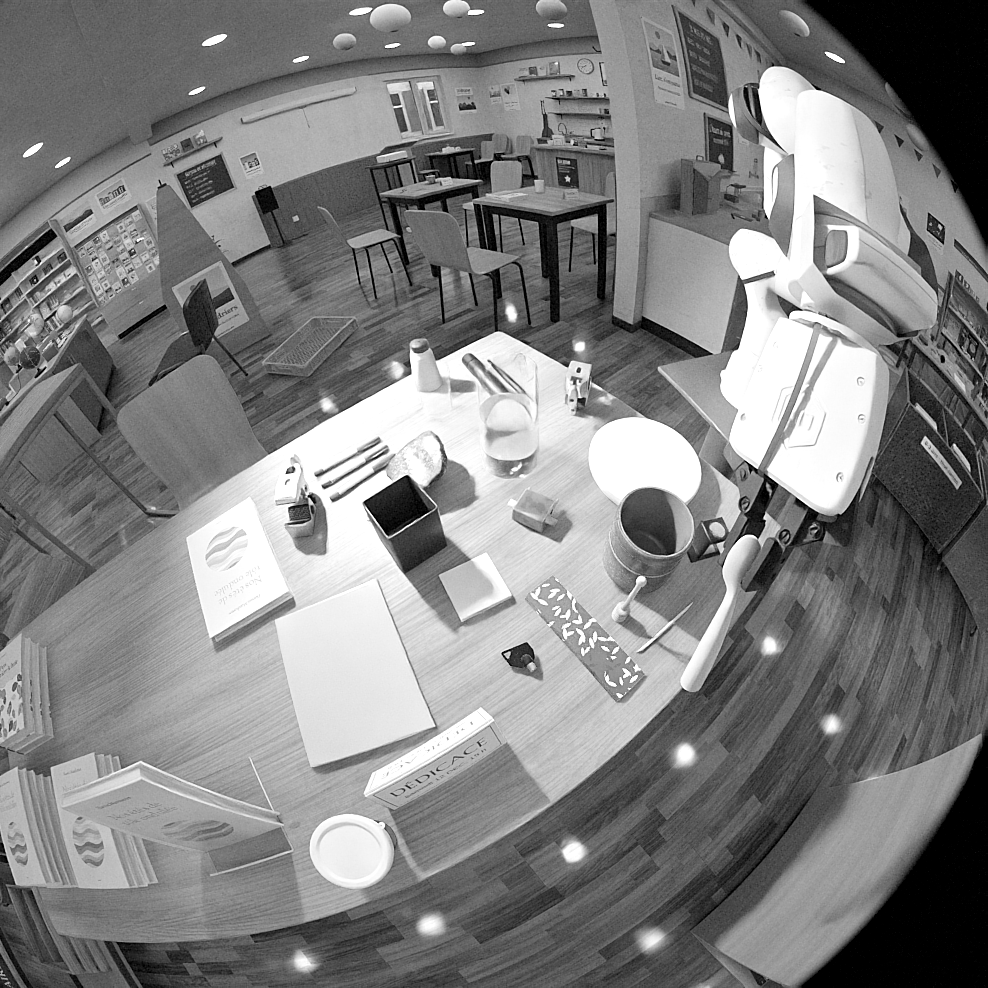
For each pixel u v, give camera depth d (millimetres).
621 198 1489
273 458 821
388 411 827
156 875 323
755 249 439
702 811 656
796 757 602
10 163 1388
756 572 178
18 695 472
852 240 61
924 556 627
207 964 529
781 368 155
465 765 390
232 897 308
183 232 2154
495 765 391
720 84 929
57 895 246
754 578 181
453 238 1714
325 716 464
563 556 541
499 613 514
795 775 564
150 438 1146
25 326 2419
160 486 2120
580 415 701
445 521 627
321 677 500
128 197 3758
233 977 500
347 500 700
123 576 714
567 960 464
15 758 453
